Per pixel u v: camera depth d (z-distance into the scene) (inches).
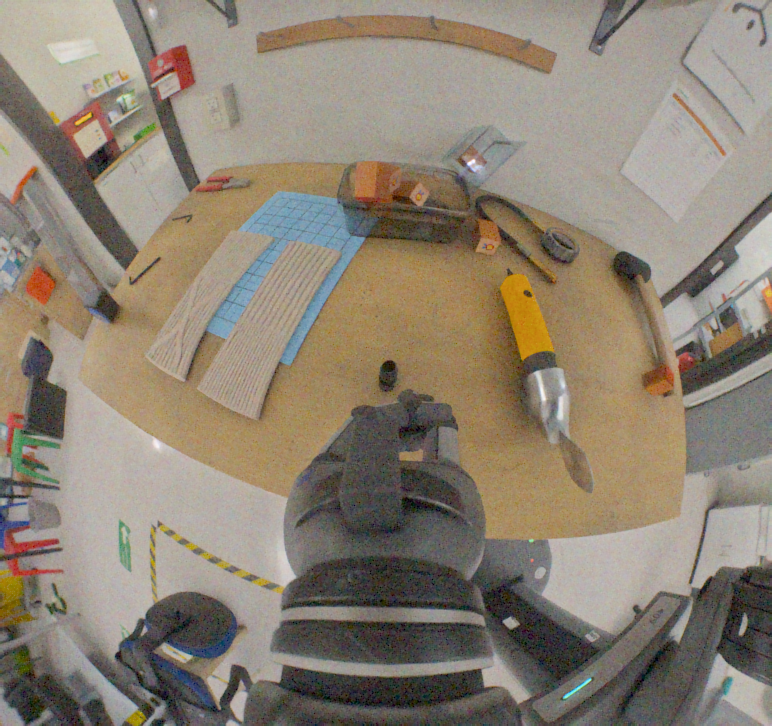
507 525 8.87
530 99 9.00
